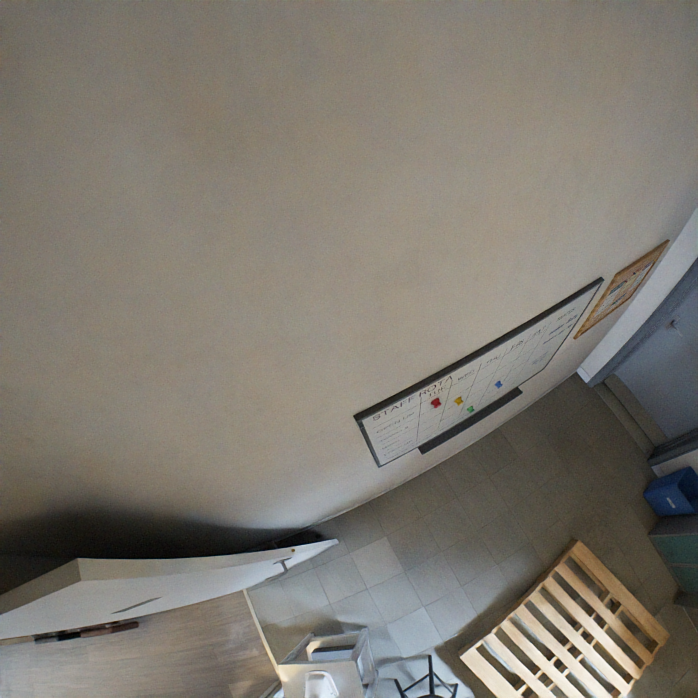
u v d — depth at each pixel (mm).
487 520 1909
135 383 345
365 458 1112
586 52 219
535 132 307
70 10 74
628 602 1227
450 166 310
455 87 231
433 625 1561
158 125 164
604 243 664
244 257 295
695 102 338
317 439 756
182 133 178
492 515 1921
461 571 1744
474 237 428
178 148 185
